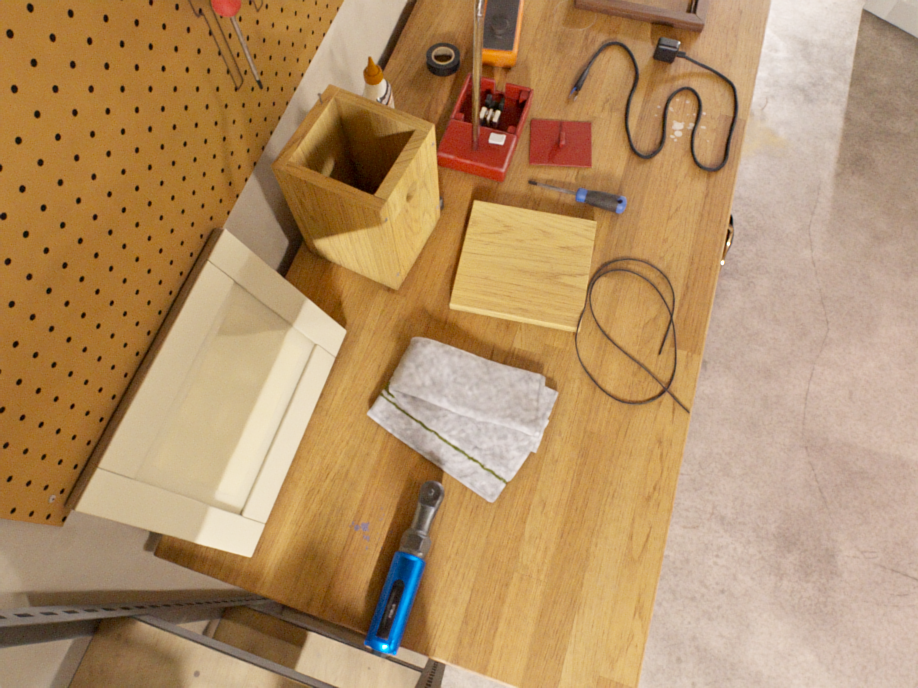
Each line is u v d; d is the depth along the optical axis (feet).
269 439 2.731
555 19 3.846
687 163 3.441
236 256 2.451
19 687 2.213
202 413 2.417
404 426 2.883
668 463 2.838
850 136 7.032
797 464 5.691
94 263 1.854
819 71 7.384
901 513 5.523
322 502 2.791
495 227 3.236
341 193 2.536
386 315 3.124
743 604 5.265
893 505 5.549
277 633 3.674
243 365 2.564
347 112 2.778
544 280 3.120
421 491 2.711
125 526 2.571
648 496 2.785
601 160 3.455
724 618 5.227
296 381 2.836
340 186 2.549
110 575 2.569
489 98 3.524
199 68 2.060
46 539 2.123
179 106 2.018
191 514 2.396
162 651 2.405
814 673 5.070
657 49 3.636
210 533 2.482
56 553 2.196
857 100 7.219
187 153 2.128
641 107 3.588
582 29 3.813
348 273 3.214
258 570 2.689
